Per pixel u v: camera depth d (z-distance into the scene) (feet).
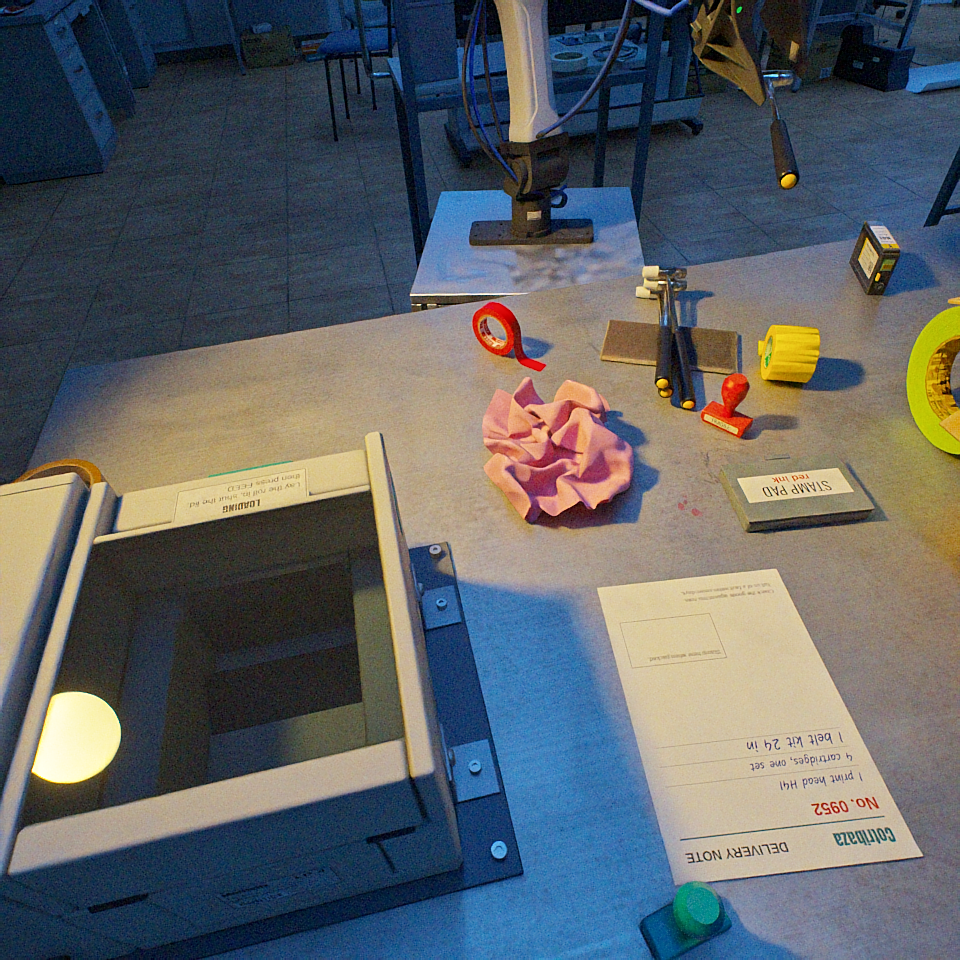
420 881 1.258
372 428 2.230
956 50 14.209
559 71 5.465
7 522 1.226
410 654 1.024
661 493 1.941
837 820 1.296
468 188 10.549
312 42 16.972
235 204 10.667
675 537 1.822
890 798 1.319
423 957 1.184
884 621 1.601
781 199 9.572
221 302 8.446
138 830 0.866
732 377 2.002
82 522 1.269
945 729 1.411
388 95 14.419
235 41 15.831
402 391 2.365
